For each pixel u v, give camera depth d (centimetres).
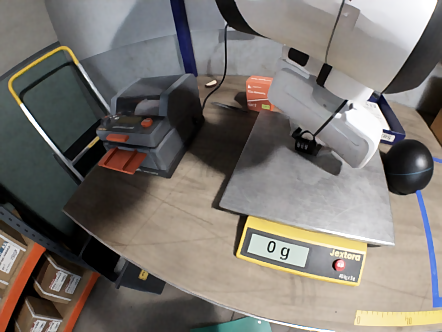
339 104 22.7
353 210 24.9
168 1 55.5
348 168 30.4
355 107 21.8
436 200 25.9
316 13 7.8
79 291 83.3
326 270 22.0
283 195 28.6
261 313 21.0
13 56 56.0
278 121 41.6
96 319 81.5
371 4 5.5
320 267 22.4
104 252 82.8
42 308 60.5
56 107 97.7
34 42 65.9
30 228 54.2
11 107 65.1
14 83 62.8
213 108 56.6
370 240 21.3
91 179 41.8
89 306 87.0
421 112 48.3
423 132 40.8
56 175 107.2
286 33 10.6
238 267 25.9
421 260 19.7
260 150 35.8
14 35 50.9
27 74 69.5
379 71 7.8
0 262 39.3
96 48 81.5
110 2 58.7
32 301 57.8
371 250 23.8
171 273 26.0
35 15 57.8
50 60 82.0
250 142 37.6
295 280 23.4
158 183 38.7
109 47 79.2
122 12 62.3
